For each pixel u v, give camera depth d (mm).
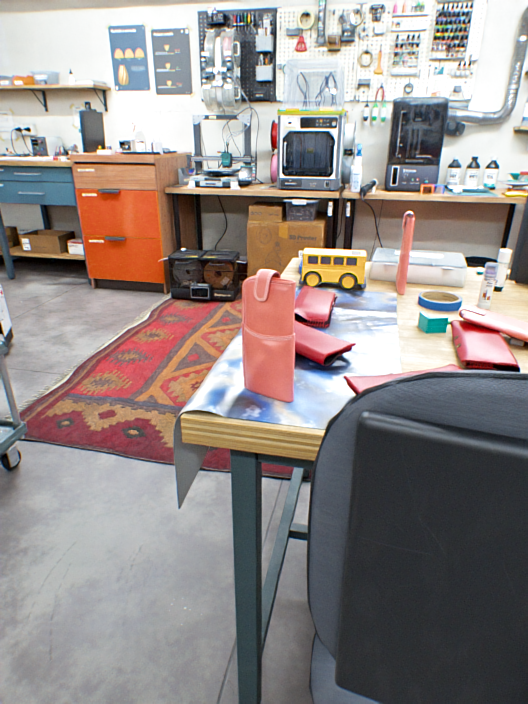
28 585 1256
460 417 276
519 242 1142
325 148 3367
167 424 1939
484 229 3512
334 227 3632
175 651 1098
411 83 3214
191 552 1357
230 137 3628
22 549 1364
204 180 3271
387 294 1094
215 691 1020
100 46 3559
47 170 3394
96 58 3600
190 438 633
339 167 3046
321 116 2923
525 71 3072
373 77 3247
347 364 761
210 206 3883
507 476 265
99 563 1321
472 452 266
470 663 348
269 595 1072
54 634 1134
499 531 284
